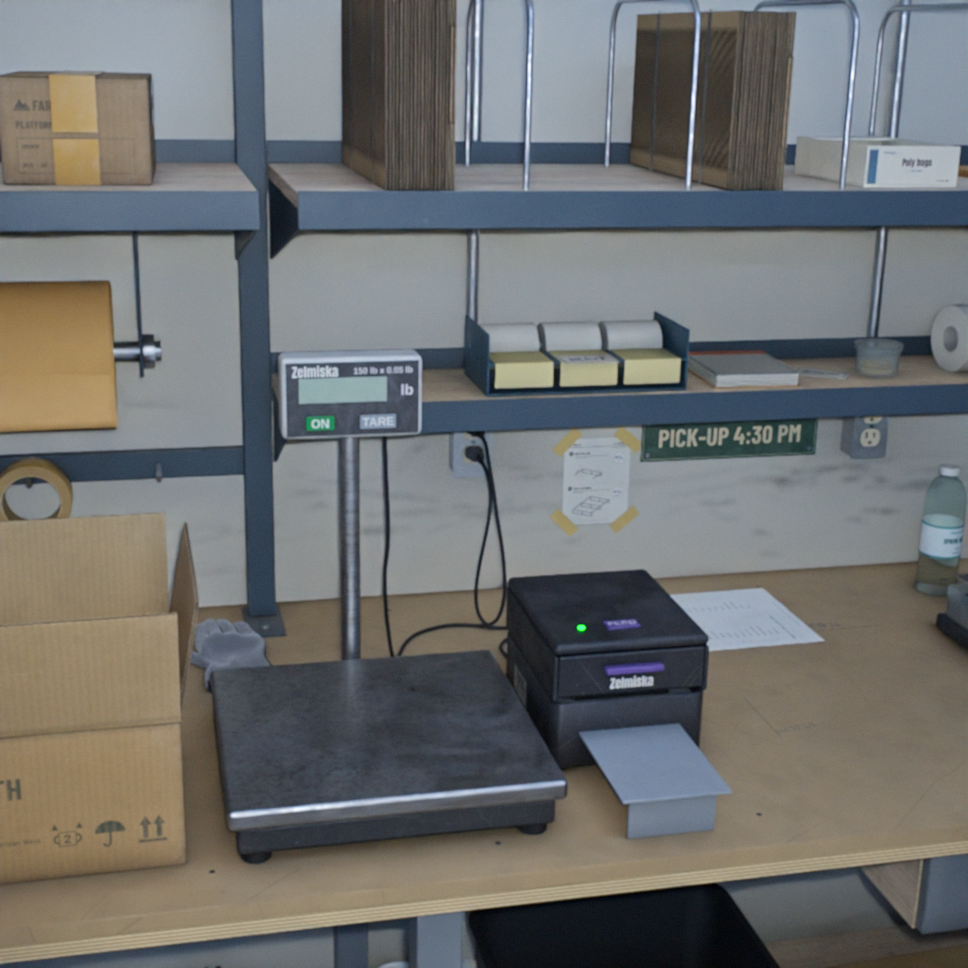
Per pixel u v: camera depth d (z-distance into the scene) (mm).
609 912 2052
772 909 2597
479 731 1651
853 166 1820
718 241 2208
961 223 1776
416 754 1594
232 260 2051
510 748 1613
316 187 1645
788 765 1737
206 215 1569
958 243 2301
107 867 1479
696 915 2081
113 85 1585
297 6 1972
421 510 2224
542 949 2041
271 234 1948
